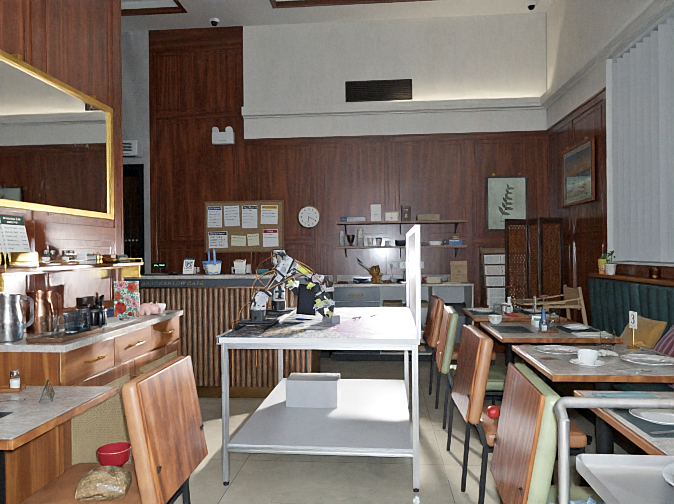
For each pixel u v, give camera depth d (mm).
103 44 3354
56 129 2820
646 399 1085
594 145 4966
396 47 6574
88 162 3126
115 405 2601
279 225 6682
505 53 6460
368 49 6604
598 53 4648
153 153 6834
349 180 6625
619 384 3223
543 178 6412
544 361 2458
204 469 3078
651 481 982
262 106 6608
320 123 6658
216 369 4577
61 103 2866
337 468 3074
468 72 6499
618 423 1585
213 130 6694
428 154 6540
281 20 6586
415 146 6554
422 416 4022
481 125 6486
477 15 6488
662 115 3839
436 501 2658
